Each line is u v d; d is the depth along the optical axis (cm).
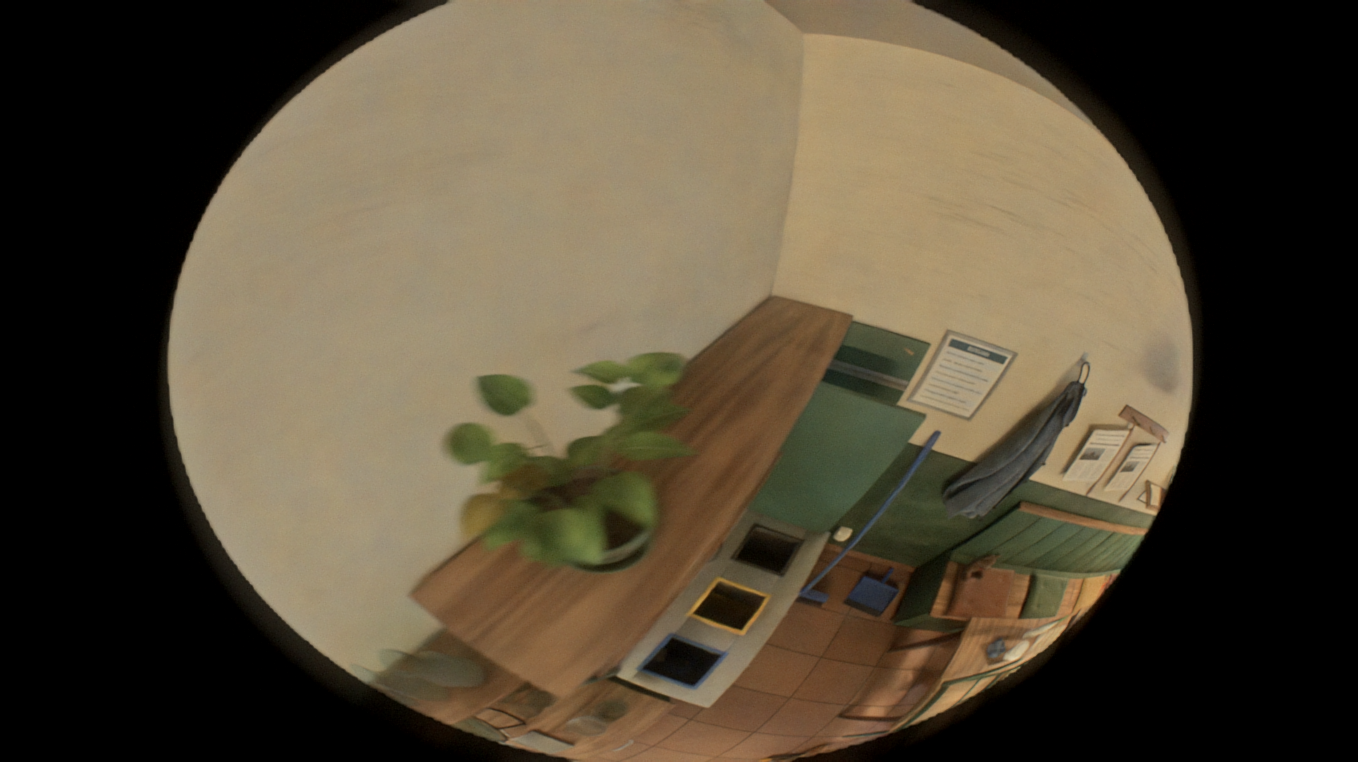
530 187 30.6
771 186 79.9
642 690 69.3
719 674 66.4
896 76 54.9
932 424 112.3
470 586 34.9
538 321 40.1
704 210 59.6
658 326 63.7
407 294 25.5
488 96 20.8
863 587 160.7
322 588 19.9
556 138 29.5
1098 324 63.1
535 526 22.6
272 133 6.7
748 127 58.4
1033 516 101.6
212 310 10.2
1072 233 56.0
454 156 22.4
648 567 40.6
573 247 39.5
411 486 31.7
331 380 21.7
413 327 27.2
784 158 79.5
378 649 25.0
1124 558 58.0
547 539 22.1
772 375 76.9
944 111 56.0
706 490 51.9
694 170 51.5
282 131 7.7
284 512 17.8
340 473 23.8
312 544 20.3
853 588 161.3
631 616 34.2
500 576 37.0
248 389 14.8
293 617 11.9
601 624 32.9
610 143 35.4
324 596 19.8
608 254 45.0
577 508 31.5
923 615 112.8
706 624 82.3
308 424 20.4
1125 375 61.7
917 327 97.4
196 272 7.1
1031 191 57.1
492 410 29.8
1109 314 59.1
